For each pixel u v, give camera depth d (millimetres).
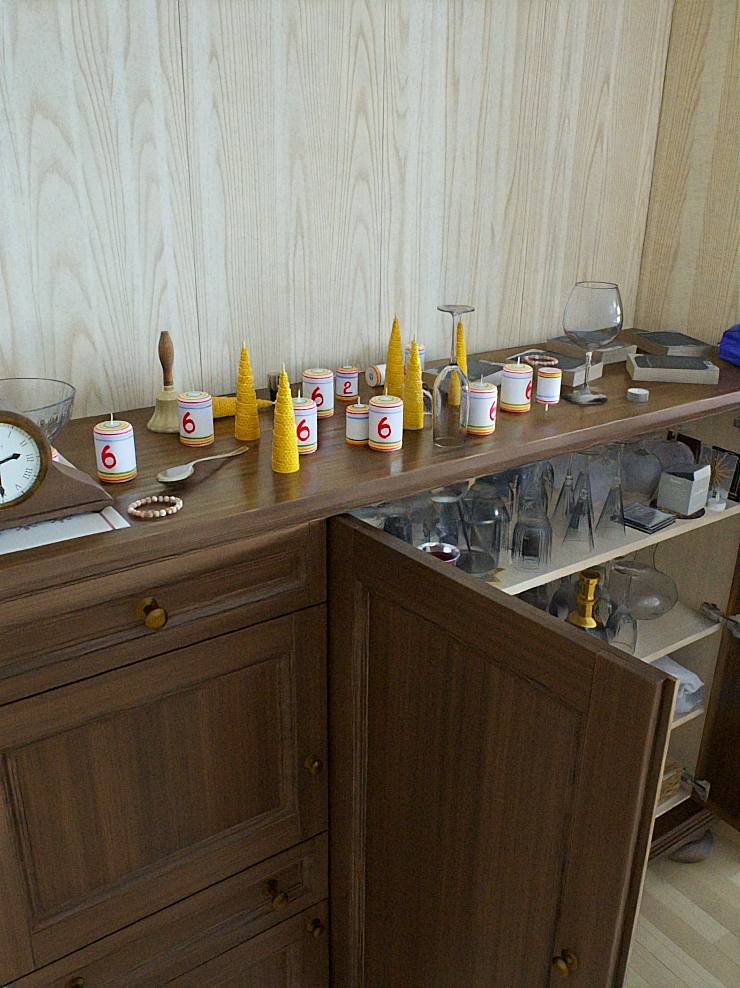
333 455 1361
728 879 2256
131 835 1278
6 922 1189
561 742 1045
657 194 2149
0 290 1392
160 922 1350
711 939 2088
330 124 1622
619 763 966
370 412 1368
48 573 1030
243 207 1578
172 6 1400
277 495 1210
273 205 1610
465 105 1776
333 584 1320
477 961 1289
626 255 2191
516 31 1788
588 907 1060
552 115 1912
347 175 1676
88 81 1366
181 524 1118
